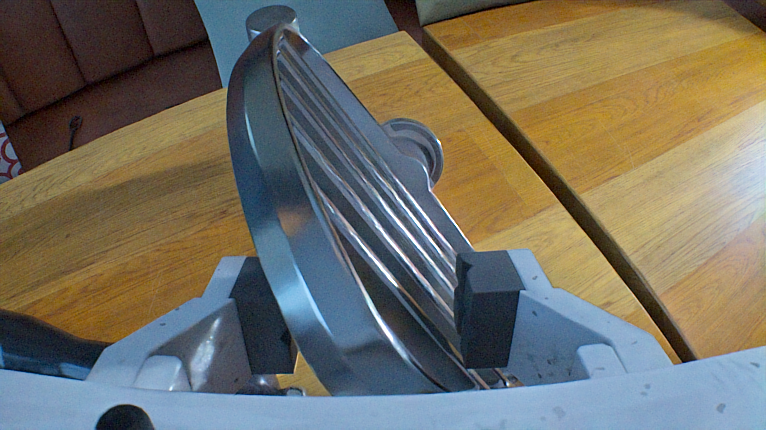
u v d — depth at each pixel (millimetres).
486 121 532
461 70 594
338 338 70
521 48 616
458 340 108
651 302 409
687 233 442
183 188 481
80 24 871
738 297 396
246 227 452
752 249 427
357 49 612
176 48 1034
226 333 79
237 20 929
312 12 966
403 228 116
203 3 928
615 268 448
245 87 99
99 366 60
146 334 68
